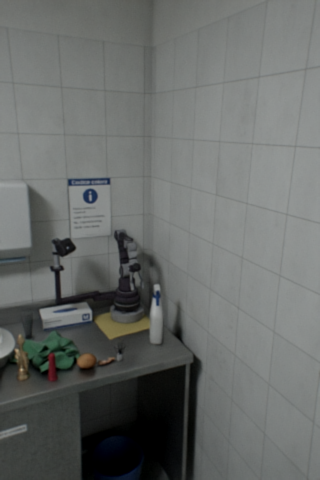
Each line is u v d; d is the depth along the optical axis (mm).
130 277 1903
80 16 1811
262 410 1482
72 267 2099
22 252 1861
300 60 1155
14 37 1726
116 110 1981
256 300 1438
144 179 2139
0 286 1970
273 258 1333
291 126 1205
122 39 1909
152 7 1930
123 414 2498
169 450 2104
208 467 1911
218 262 1636
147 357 1753
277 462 1441
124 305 2033
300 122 1173
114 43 1898
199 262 1775
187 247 1861
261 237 1376
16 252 1847
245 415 1584
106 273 2192
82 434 2407
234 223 1508
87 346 1830
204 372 1843
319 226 1147
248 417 1568
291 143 1211
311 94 1130
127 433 2547
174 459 2057
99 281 2187
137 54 1955
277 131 1259
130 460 2235
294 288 1261
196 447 2001
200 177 1693
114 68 1926
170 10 1783
